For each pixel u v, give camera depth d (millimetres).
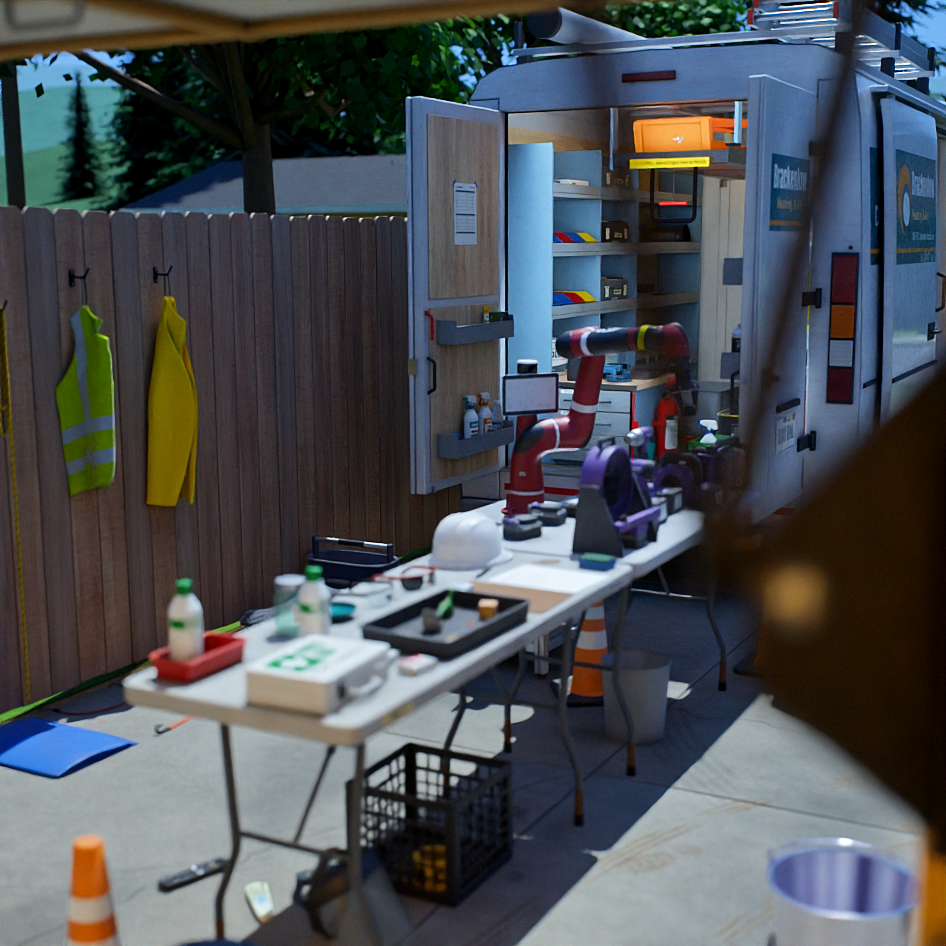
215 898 3153
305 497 6320
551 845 3803
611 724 4587
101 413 4899
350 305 6530
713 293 8927
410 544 7224
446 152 6080
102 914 2781
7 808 4070
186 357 5296
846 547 824
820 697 794
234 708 2769
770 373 763
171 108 13437
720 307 8911
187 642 2921
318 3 2298
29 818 3998
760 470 741
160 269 5318
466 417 6343
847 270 5937
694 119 6443
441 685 2945
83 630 5099
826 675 803
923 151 6741
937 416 1085
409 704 2825
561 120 7549
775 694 701
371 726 2697
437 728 4722
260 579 6060
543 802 4095
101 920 2781
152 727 4744
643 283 583
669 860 3708
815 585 701
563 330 7591
